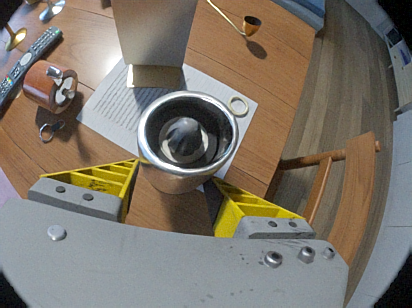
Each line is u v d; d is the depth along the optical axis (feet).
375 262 3.333
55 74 0.615
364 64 5.253
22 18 0.965
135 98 0.998
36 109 0.887
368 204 0.915
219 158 0.320
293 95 1.178
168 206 0.927
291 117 1.140
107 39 1.044
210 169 0.305
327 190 3.838
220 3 1.258
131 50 0.774
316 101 4.247
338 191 3.893
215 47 1.149
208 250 0.194
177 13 0.573
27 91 0.720
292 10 4.344
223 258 0.186
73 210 0.213
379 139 4.584
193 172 0.302
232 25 1.210
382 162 4.439
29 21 0.973
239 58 1.161
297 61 1.256
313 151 3.946
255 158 1.046
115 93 0.985
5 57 0.885
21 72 0.836
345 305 3.359
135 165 0.431
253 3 1.329
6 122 0.828
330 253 0.206
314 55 4.619
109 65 1.012
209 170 0.304
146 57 0.837
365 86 4.931
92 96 0.960
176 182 0.362
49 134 0.881
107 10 1.092
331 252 0.208
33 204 0.167
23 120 0.858
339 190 3.903
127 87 1.002
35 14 0.994
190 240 0.203
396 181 3.951
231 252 0.198
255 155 1.049
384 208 4.160
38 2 1.021
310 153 3.921
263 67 1.180
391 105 5.213
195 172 0.302
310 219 1.321
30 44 0.944
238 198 0.396
